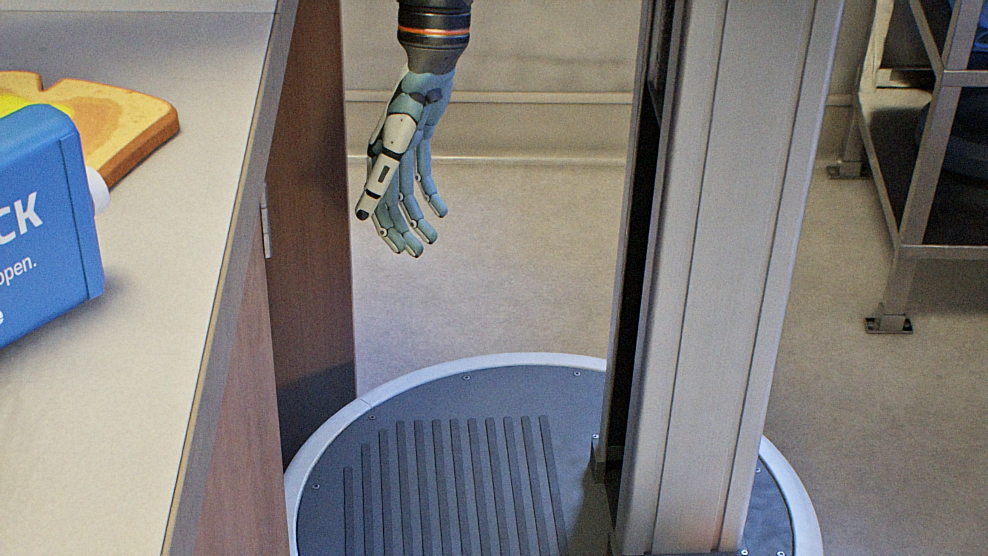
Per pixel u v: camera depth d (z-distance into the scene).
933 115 1.915
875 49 2.253
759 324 1.279
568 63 2.345
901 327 2.131
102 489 0.638
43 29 0.902
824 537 1.879
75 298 0.709
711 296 1.258
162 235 0.759
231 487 0.906
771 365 1.310
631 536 1.443
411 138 1.383
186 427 0.664
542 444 1.611
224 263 0.743
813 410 2.036
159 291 0.728
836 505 1.915
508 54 2.340
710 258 1.233
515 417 1.641
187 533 0.653
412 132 1.379
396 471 1.588
